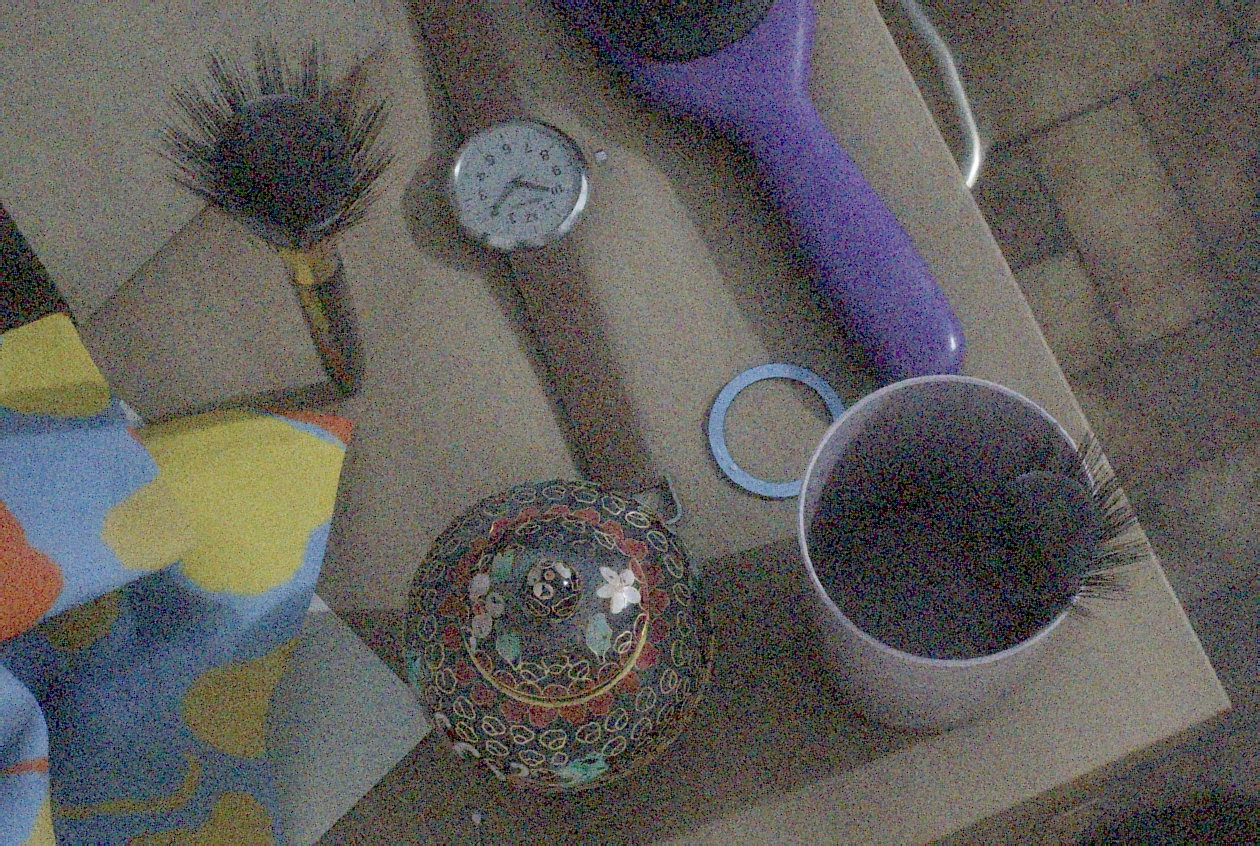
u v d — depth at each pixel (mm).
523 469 866
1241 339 1773
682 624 783
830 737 842
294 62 876
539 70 903
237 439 850
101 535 809
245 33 849
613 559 771
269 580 830
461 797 839
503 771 783
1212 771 1698
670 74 884
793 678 847
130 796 836
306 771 841
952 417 794
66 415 828
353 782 840
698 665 785
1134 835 1689
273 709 846
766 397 872
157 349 879
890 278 862
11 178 810
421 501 864
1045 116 1816
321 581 858
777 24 886
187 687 821
